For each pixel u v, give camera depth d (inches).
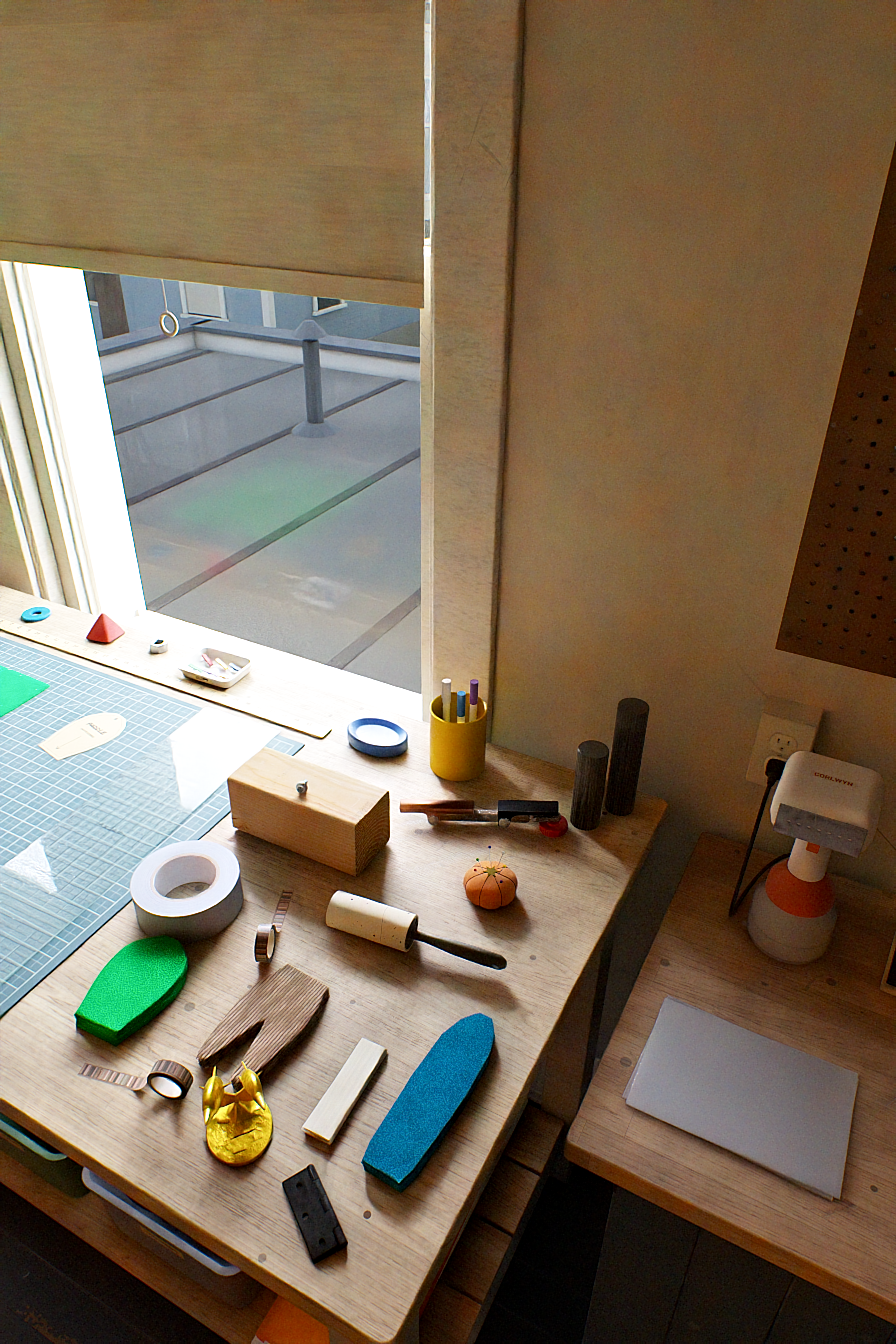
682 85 37.65
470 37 39.98
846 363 38.83
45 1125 35.93
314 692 62.12
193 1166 34.60
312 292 50.28
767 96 36.44
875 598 42.90
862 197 36.52
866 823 38.70
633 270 41.99
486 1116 36.39
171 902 43.34
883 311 37.28
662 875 58.46
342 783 48.28
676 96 37.93
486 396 47.75
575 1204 68.16
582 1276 63.99
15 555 74.59
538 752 58.57
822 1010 43.06
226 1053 38.57
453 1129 35.92
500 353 46.25
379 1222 32.93
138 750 56.31
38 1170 60.79
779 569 45.34
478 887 45.01
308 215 48.40
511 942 43.88
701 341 42.03
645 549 48.30
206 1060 37.83
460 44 40.30
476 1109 36.63
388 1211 33.26
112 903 45.66
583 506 48.85
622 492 47.40
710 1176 36.39
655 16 36.97
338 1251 32.09
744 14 35.55
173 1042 39.13
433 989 41.55
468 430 49.20
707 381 42.74
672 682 51.36
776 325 40.21
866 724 47.00
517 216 43.33
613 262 42.24
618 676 52.90
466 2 39.40
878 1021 42.56
